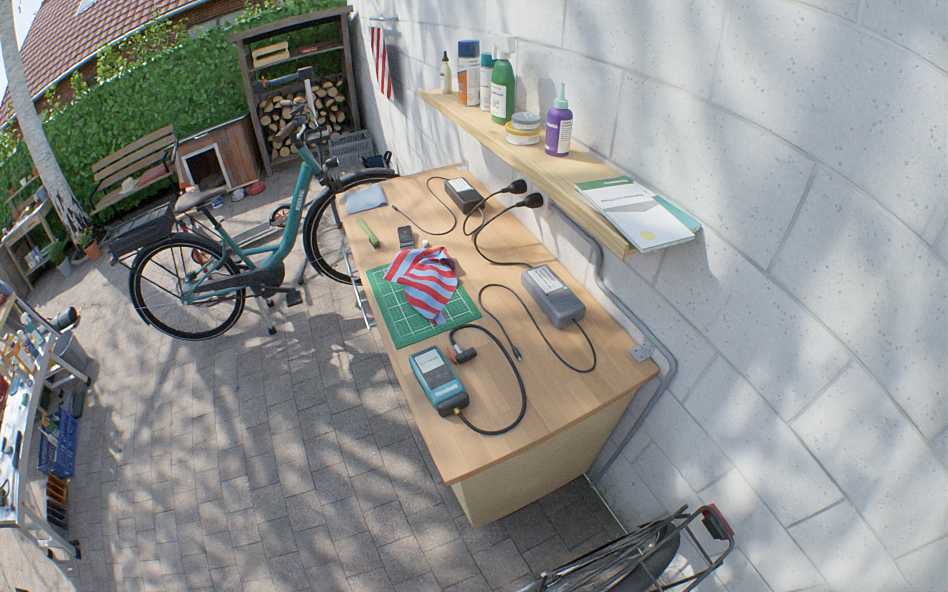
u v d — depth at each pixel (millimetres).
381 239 1129
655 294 761
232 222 2699
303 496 1246
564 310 867
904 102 217
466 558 1134
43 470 719
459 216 1225
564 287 922
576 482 1372
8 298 862
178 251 2410
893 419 309
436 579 1064
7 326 935
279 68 3164
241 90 3094
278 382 1645
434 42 1370
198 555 919
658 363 814
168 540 913
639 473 1013
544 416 721
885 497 305
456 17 1124
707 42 443
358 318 1987
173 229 2658
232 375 1638
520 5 802
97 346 1599
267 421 1479
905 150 239
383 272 1015
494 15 920
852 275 360
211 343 1774
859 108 279
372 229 1168
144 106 2445
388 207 1264
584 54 692
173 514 1017
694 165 567
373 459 1413
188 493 1119
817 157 363
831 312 403
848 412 388
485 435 688
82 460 991
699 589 826
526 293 973
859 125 288
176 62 2417
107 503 896
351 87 3212
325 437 1463
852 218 341
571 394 758
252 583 909
